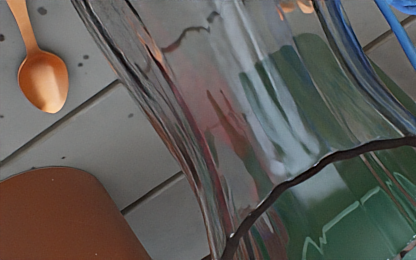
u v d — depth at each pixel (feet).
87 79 1.533
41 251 1.497
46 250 1.497
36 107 1.498
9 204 1.584
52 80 1.494
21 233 1.533
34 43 1.402
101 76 1.540
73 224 1.544
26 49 1.437
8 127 1.543
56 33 1.437
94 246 1.514
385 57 1.785
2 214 1.576
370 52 1.757
